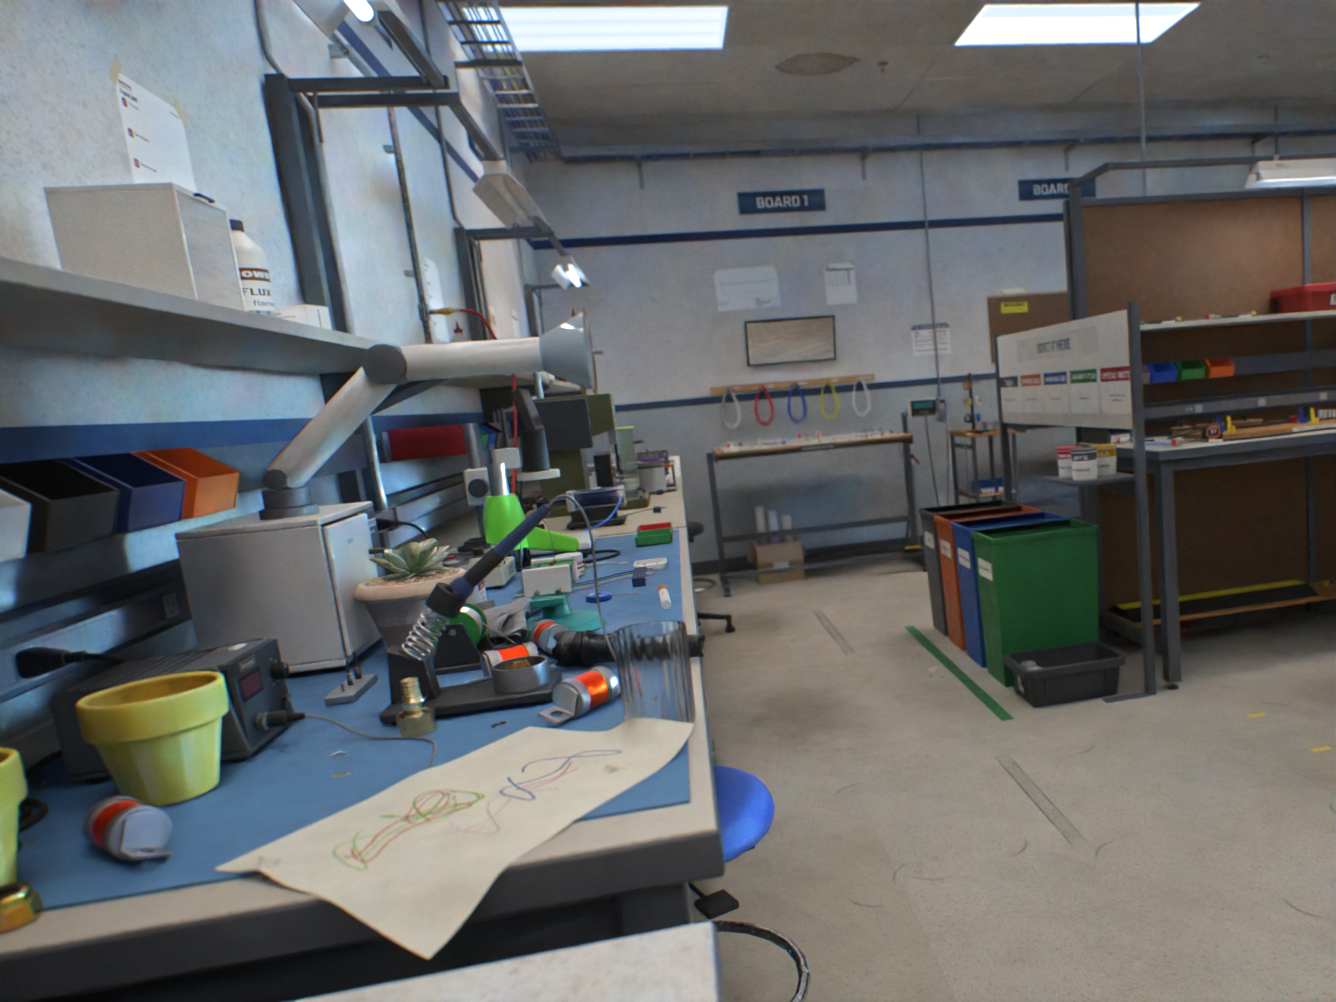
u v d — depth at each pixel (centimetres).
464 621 120.6
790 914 230.5
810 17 487.8
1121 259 412.4
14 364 118.4
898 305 700.0
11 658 98.1
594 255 651.0
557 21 463.5
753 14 477.7
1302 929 206.7
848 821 277.6
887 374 705.5
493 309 459.1
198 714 83.5
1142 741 317.8
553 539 203.7
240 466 158.6
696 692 104.2
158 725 81.2
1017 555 377.3
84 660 101.0
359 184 270.0
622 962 61.6
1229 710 338.9
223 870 69.6
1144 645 359.1
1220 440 359.4
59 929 63.9
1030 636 384.3
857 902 233.3
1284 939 203.7
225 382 173.8
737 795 152.1
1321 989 186.7
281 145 209.8
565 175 640.2
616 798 76.8
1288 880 226.4
